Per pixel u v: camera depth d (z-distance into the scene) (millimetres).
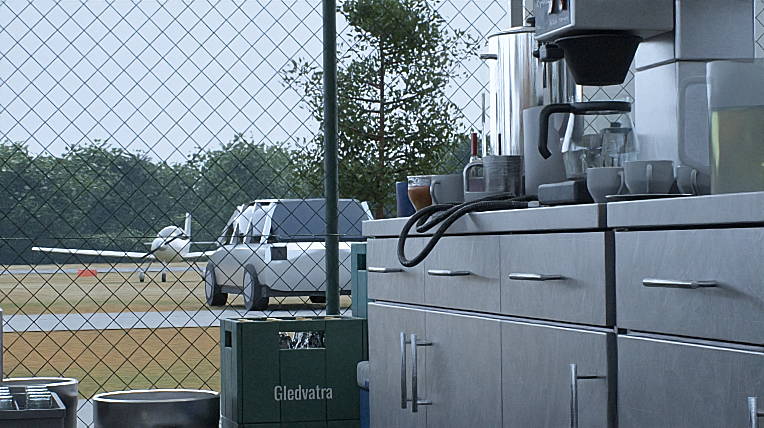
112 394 5249
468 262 3449
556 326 2950
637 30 3192
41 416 4180
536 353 3047
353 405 5167
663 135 3263
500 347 3251
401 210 4232
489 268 3313
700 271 2369
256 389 5092
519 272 3135
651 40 3316
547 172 3814
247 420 5084
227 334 5285
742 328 2243
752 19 3240
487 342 3330
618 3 3176
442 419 3646
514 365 3169
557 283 2937
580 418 2833
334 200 5799
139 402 4965
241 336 5089
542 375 3017
